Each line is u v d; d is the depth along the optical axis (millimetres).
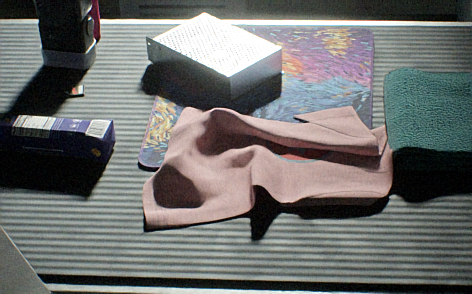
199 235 1371
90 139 1473
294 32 1727
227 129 1516
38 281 1260
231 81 1572
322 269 1314
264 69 1610
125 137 1536
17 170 1488
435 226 1365
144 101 1603
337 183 1431
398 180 1438
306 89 1603
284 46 1696
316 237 1359
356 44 1693
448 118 1495
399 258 1323
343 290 1293
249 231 1373
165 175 1433
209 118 1503
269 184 1409
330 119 1534
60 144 1482
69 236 1379
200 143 1483
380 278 1298
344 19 3283
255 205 1411
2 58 1711
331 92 1595
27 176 1477
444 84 1559
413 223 1371
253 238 1362
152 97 1610
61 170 1484
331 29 1730
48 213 1415
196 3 2887
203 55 1613
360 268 1313
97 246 1362
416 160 1448
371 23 1756
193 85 1623
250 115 1559
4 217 1412
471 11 2865
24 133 1492
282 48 1692
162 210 1406
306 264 1322
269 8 3288
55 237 1378
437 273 1300
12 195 1447
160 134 1532
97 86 1639
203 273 1317
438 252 1328
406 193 1417
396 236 1354
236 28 1671
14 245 1310
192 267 1326
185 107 1581
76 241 1371
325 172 1449
